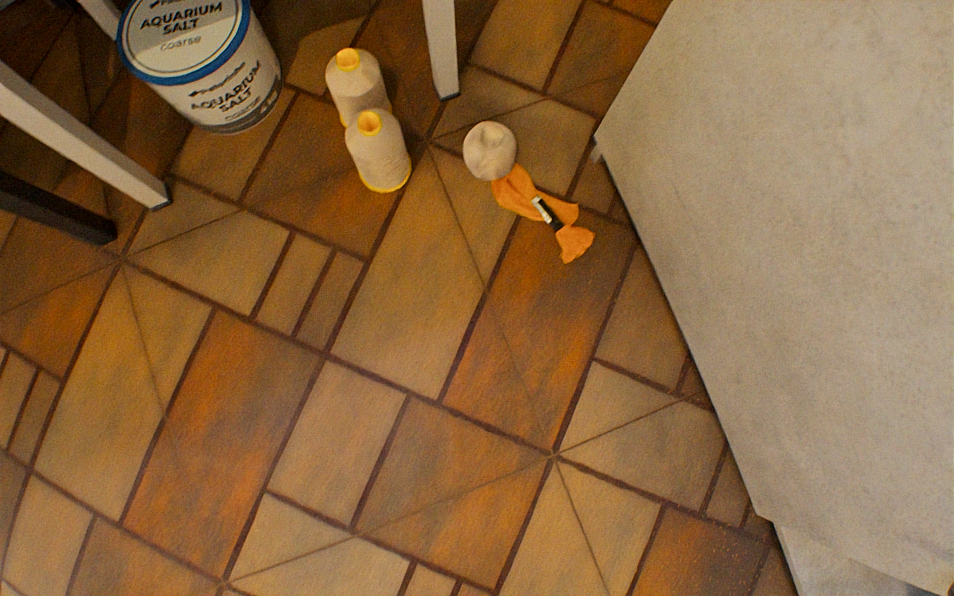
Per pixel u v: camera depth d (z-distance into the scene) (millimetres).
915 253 277
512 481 685
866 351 345
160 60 586
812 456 452
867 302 329
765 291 443
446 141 757
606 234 742
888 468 354
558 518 679
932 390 293
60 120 483
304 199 737
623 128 586
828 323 376
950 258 253
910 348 303
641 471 692
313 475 679
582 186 752
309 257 724
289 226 730
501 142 690
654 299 729
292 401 693
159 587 647
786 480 511
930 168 247
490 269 729
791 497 511
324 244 728
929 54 219
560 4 800
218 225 727
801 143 338
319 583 657
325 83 766
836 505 435
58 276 709
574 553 673
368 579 660
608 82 780
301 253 725
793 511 515
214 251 721
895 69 245
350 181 743
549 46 787
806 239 369
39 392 681
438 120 762
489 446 691
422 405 697
